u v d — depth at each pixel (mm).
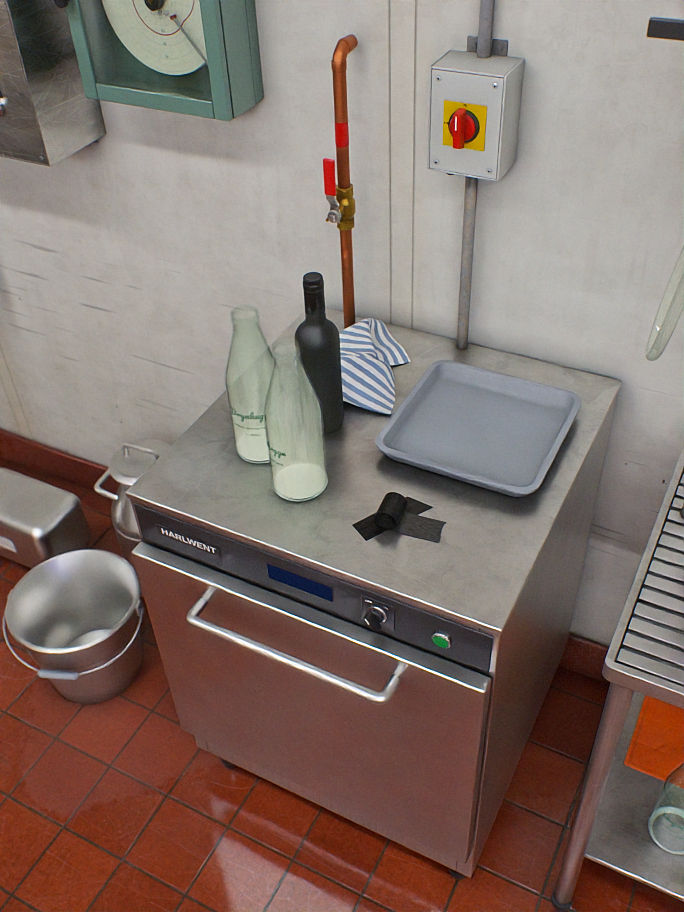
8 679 2194
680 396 1568
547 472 1416
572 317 1573
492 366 1630
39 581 2130
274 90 1576
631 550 1839
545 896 1759
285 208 1722
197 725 1774
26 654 2248
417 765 1459
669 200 1371
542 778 1943
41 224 2080
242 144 1678
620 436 1679
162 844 1870
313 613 1364
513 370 1618
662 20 976
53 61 1643
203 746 1906
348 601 1319
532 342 1644
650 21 982
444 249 1611
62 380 2426
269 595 1394
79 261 2097
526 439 1472
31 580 2109
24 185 2027
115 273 2063
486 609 1219
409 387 1594
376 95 1492
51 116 1676
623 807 1667
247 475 1441
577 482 1454
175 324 2073
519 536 1316
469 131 1354
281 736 1628
